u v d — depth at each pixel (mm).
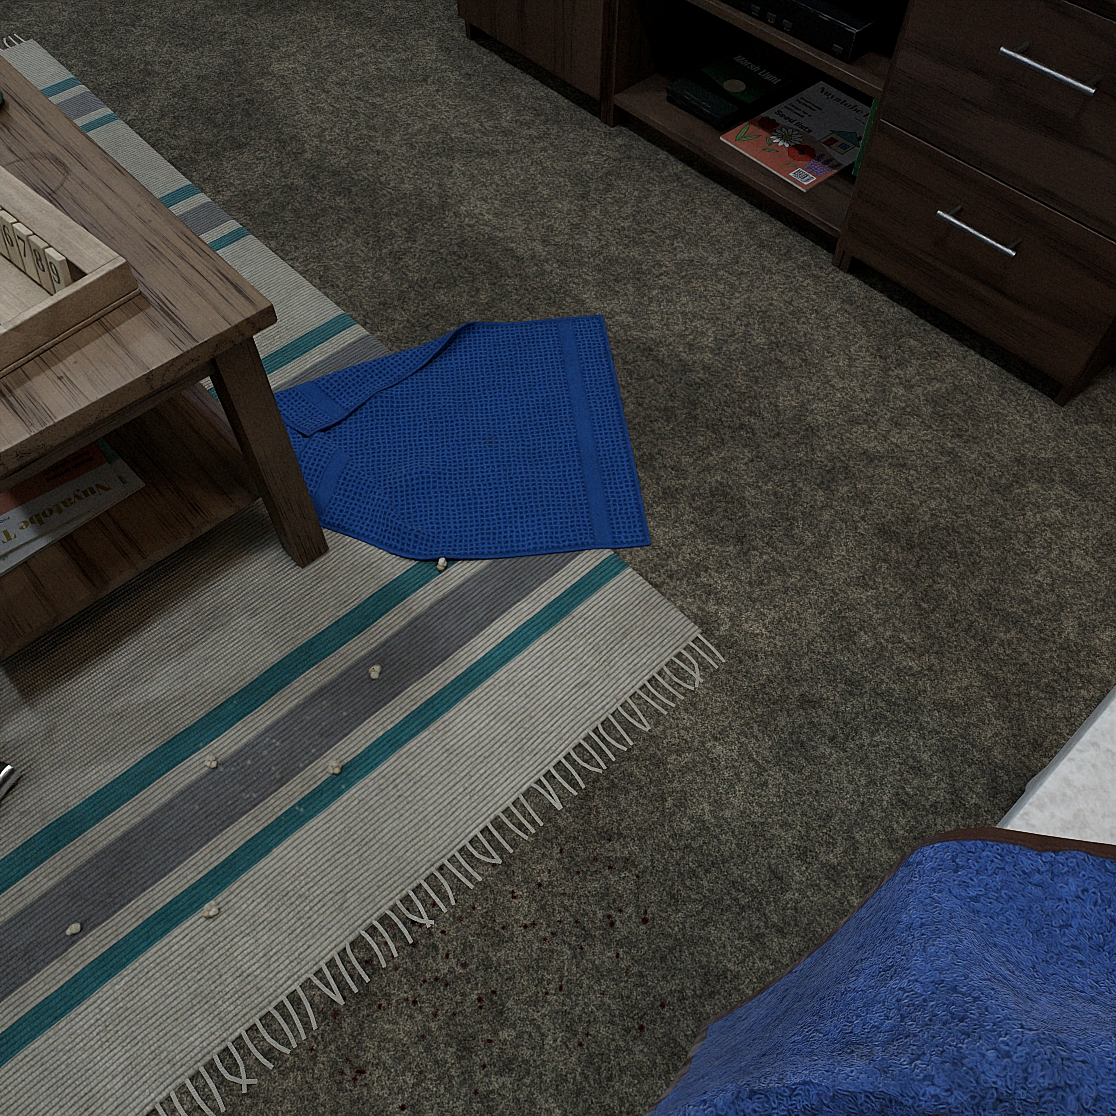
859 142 1677
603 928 1020
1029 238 1295
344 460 1346
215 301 922
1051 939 288
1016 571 1270
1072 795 318
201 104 1863
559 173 1743
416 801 1091
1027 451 1383
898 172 1388
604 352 1489
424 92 1886
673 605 1240
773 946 1010
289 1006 975
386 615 1226
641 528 1304
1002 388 1451
